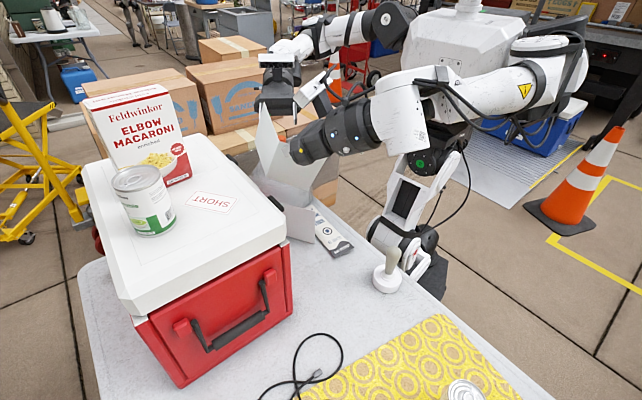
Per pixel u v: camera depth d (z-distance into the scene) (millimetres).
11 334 1449
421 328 752
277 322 740
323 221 1016
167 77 1420
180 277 468
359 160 2728
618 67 2663
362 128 480
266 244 559
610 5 2862
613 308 1630
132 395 629
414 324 763
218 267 510
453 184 2476
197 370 629
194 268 477
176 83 1360
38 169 2178
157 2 5219
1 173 2453
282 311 728
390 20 874
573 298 1672
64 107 3467
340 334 739
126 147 520
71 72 3409
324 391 640
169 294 472
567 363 1403
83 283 834
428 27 780
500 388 652
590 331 1526
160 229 502
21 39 2956
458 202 2298
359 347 716
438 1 893
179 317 513
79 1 9288
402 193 1105
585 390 1317
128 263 464
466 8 734
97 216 554
